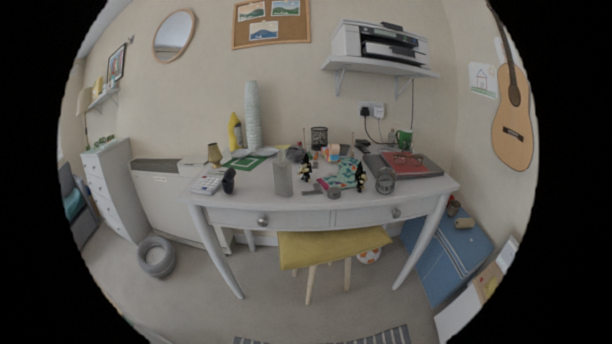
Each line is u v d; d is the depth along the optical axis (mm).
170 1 684
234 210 547
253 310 692
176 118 970
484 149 636
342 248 557
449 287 410
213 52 851
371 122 958
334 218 548
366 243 568
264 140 1003
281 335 534
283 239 605
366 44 509
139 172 920
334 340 481
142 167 912
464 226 579
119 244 810
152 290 580
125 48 764
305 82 905
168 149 1035
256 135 893
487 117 583
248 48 850
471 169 773
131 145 1037
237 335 493
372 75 878
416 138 974
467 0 317
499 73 320
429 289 571
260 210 498
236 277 926
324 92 919
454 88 850
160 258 861
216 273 929
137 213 1026
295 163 758
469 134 794
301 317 661
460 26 569
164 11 711
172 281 743
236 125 890
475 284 217
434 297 486
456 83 836
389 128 963
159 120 973
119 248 766
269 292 837
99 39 603
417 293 637
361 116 941
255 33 814
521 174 254
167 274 776
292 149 765
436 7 653
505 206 367
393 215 511
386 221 555
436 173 553
